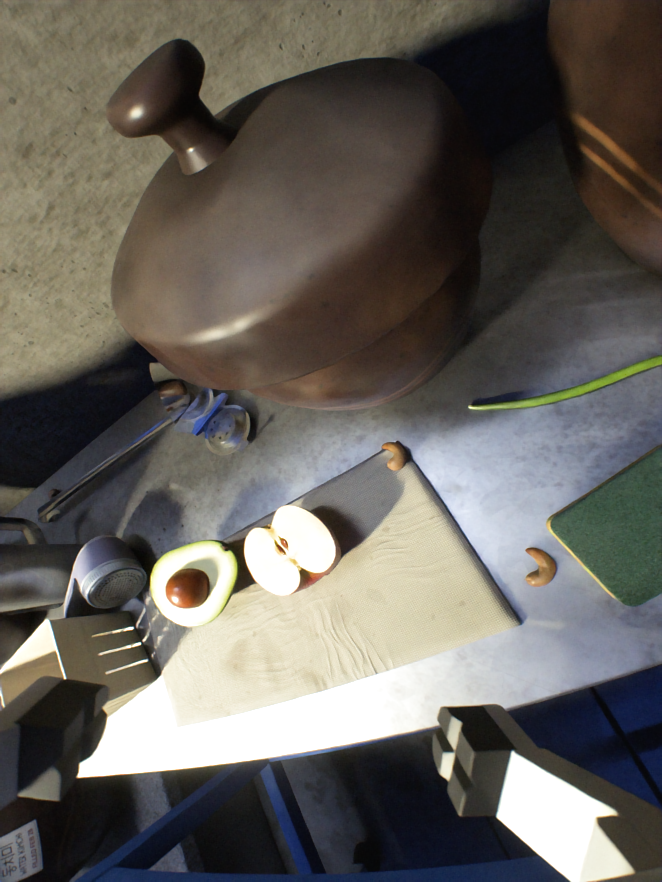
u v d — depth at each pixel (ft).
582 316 0.771
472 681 0.667
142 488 1.313
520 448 0.761
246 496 1.070
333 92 0.364
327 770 2.368
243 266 0.371
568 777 0.171
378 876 0.732
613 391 0.702
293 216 0.349
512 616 0.664
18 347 1.182
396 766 2.181
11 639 1.323
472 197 0.379
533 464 0.740
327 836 2.206
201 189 0.395
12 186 0.772
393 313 0.405
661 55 0.297
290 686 0.825
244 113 0.416
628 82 0.341
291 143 0.352
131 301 0.481
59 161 0.768
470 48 0.832
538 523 0.703
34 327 1.143
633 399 0.680
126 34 0.608
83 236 0.954
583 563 0.568
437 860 1.874
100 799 1.941
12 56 0.570
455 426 0.843
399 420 0.914
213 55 0.693
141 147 0.813
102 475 1.468
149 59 0.315
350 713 0.753
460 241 0.389
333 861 2.128
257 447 1.104
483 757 0.195
